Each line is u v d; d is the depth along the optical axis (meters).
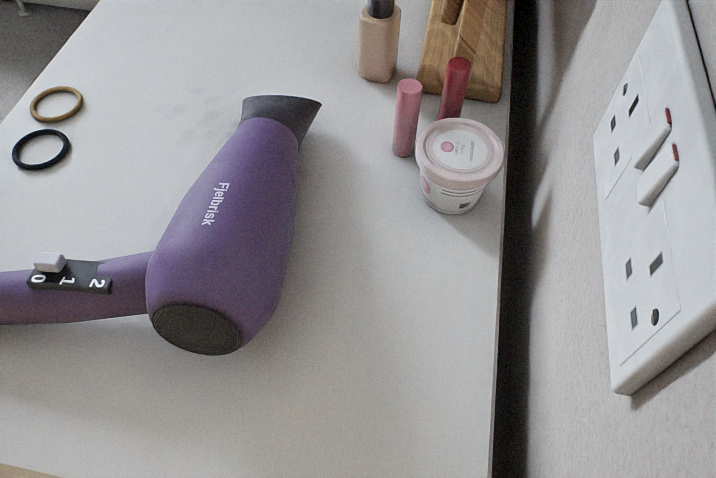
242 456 0.331
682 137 0.191
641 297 0.202
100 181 0.452
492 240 0.425
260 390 0.354
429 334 0.379
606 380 0.244
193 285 0.303
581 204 0.325
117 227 0.426
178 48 0.554
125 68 0.535
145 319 0.382
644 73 0.236
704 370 0.169
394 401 0.352
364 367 0.365
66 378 0.357
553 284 0.357
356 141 0.483
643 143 0.215
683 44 0.207
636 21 0.282
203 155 0.471
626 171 0.239
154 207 0.438
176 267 0.308
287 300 0.392
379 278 0.404
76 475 0.323
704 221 0.167
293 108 0.447
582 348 0.282
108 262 0.351
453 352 0.372
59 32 1.782
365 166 0.467
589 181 0.317
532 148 0.504
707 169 0.172
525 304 0.427
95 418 0.342
